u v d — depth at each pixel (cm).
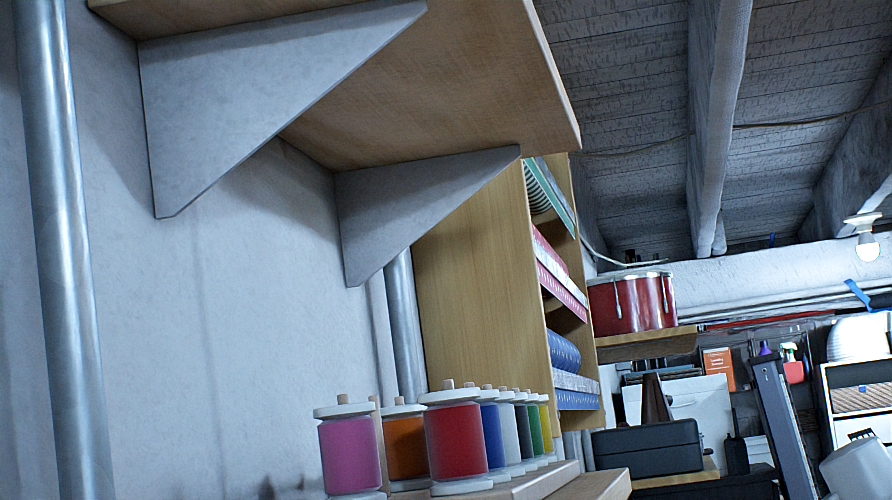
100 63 63.5
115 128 64.2
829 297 493.0
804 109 391.4
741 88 354.1
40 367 53.0
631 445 311.2
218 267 76.0
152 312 65.3
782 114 394.2
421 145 100.7
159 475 63.1
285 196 92.1
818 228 542.7
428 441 65.8
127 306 62.4
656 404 376.2
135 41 68.5
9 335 50.9
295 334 89.5
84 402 49.6
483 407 72.0
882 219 679.9
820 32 309.4
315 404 91.8
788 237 677.1
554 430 131.2
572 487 85.3
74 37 61.0
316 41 66.9
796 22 298.3
